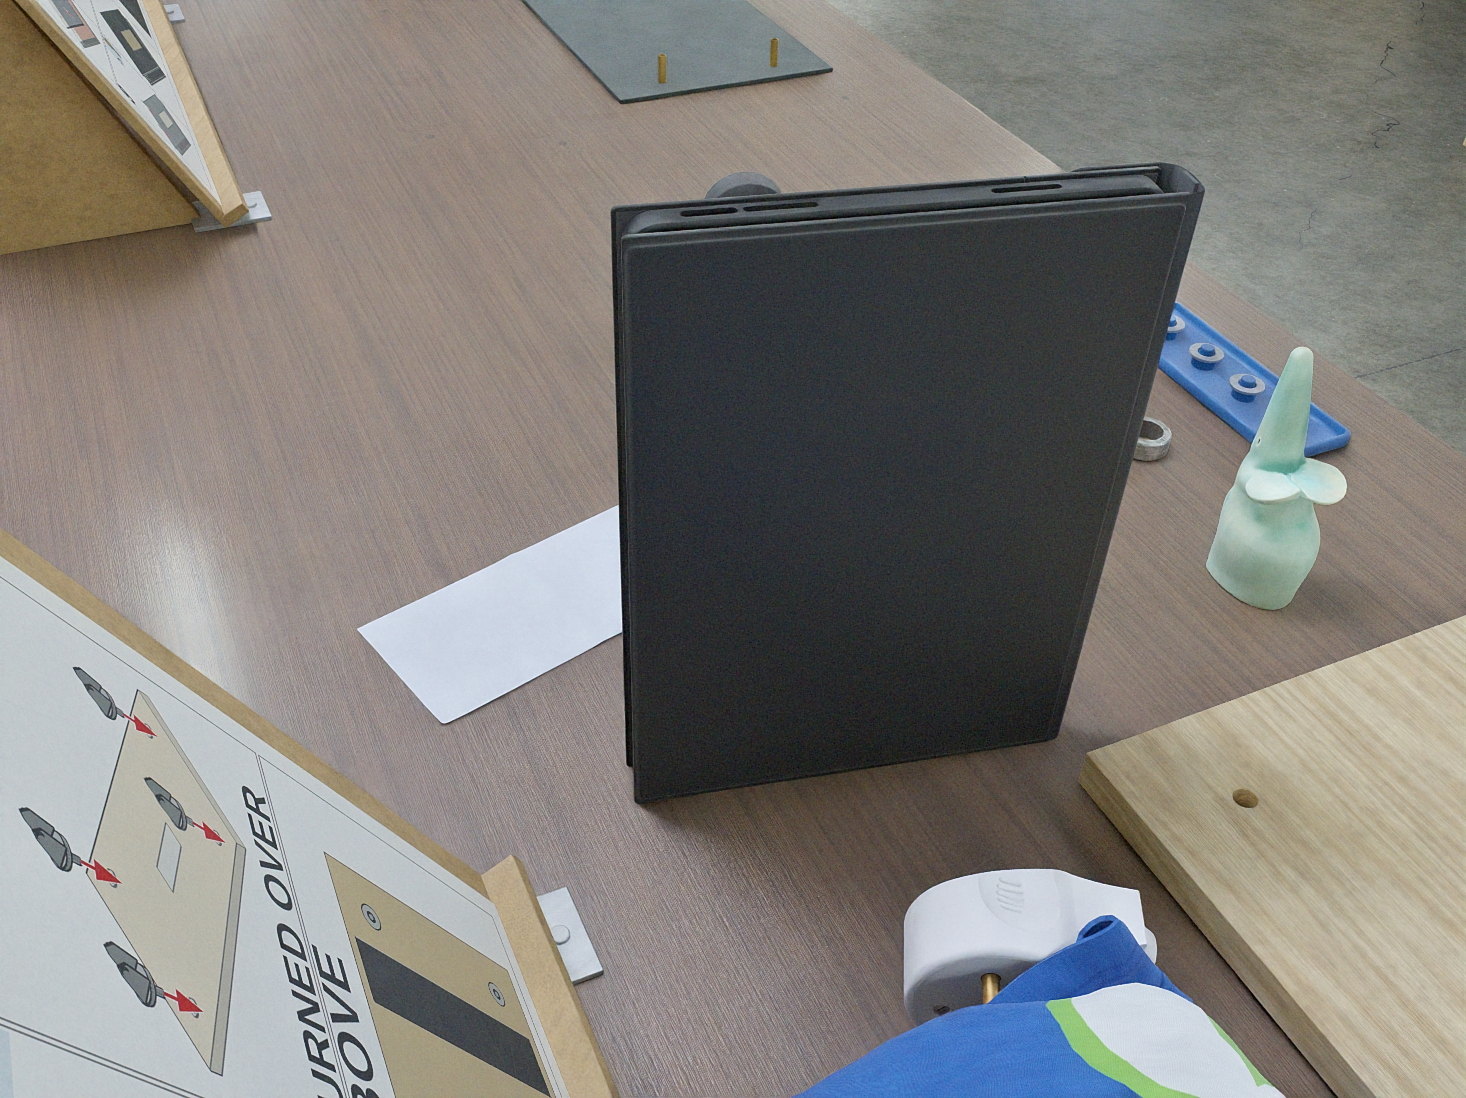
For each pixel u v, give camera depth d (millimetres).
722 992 507
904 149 1057
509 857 526
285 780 416
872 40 1225
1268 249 2768
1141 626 662
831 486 484
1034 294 450
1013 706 583
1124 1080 383
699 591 502
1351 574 696
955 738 589
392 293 874
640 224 418
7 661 317
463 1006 428
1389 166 3078
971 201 435
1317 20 3767
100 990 271
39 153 868
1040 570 534
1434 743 582
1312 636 661
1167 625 663
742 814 570
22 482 720
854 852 557
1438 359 2474
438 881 478
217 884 339
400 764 584
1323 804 556
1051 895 478
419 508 713
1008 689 575
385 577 673
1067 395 480
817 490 483
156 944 299
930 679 561
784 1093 478
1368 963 500
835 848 558
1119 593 680
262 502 713
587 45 1186
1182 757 572
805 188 1002
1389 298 2634
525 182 996
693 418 452
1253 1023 504
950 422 477
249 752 405
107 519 699
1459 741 584
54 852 286
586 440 762
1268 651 652
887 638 540
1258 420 791
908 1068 423
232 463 737
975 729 588
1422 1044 477
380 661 630
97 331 830
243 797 383
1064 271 447
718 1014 501
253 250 910
